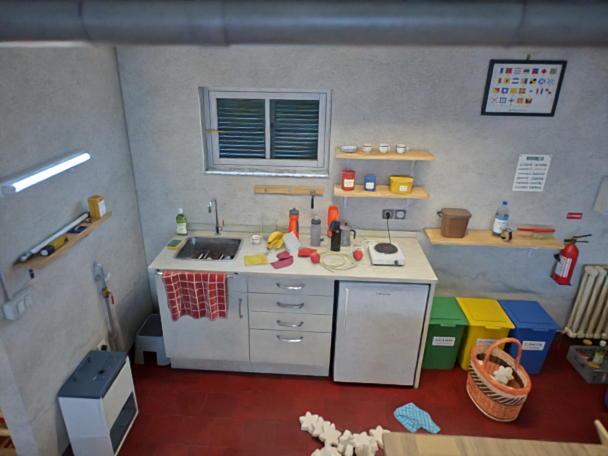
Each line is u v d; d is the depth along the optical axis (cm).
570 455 146.5
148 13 90.8
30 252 183.7
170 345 277.4
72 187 218.8
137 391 272.4
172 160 285.4
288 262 258.2
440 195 283.3
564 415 258.5
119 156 269.8
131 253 292.5
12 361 179.0
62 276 212.7
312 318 261.7
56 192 205.4
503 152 269.3
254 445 236.0
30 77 184.1
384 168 278.4
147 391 272.5
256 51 254.6
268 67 257.8
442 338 282.9
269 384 279.6
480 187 279.4
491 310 290.5
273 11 89.2
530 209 283.3
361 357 268.2
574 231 287.5
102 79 245.4
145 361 298.9
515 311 289.7
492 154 270.3
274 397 269.1
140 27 92.0
